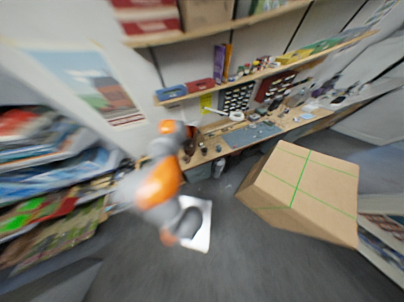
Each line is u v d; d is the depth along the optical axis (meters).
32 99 0.680
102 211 1.539
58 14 0.557
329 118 1.946
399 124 1.802
